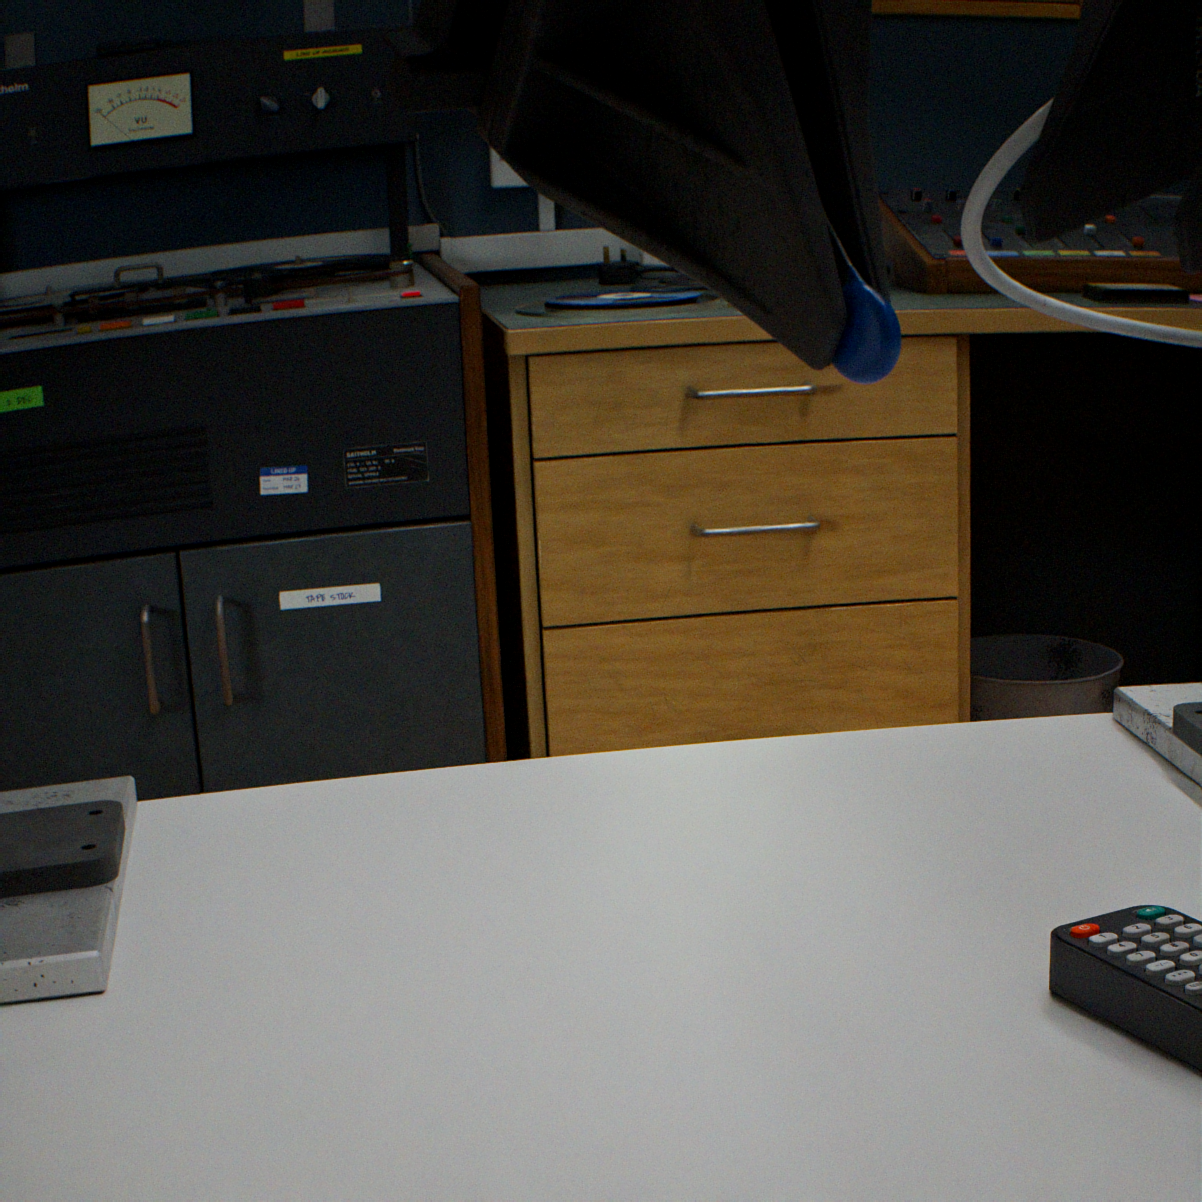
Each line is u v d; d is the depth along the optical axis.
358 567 2.285
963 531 2.430
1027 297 0.729
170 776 2.339
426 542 2.289
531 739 2.433
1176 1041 0.623
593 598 2.359
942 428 2.354
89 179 2.581
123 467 2.183
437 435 2.244
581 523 2.319
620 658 2.395
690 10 0.327
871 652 2.453
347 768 2.381
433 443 2.247
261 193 2.643
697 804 0.847
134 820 0.849
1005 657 2.928
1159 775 0.870
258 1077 0.636
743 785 0.867
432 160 2.673
